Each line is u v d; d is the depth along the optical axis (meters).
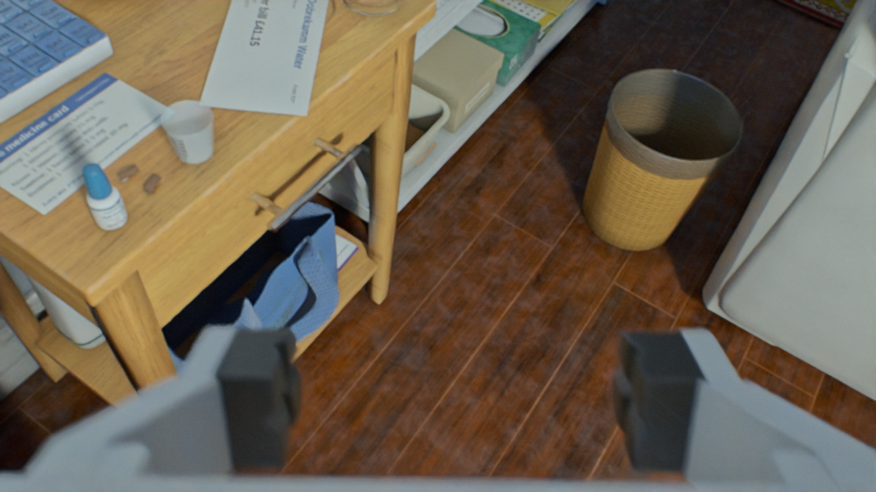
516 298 1.305
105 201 0.566
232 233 0.724
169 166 0.634
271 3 0.777
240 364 0.116
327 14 0.777
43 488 0.079
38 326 1.034
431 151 1.387
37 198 0.600
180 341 1.062
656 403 0.112
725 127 1.278
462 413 1.166
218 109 0.680
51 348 1.039
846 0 1.948
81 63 0.684
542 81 1.657
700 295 1.345
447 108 1.338
